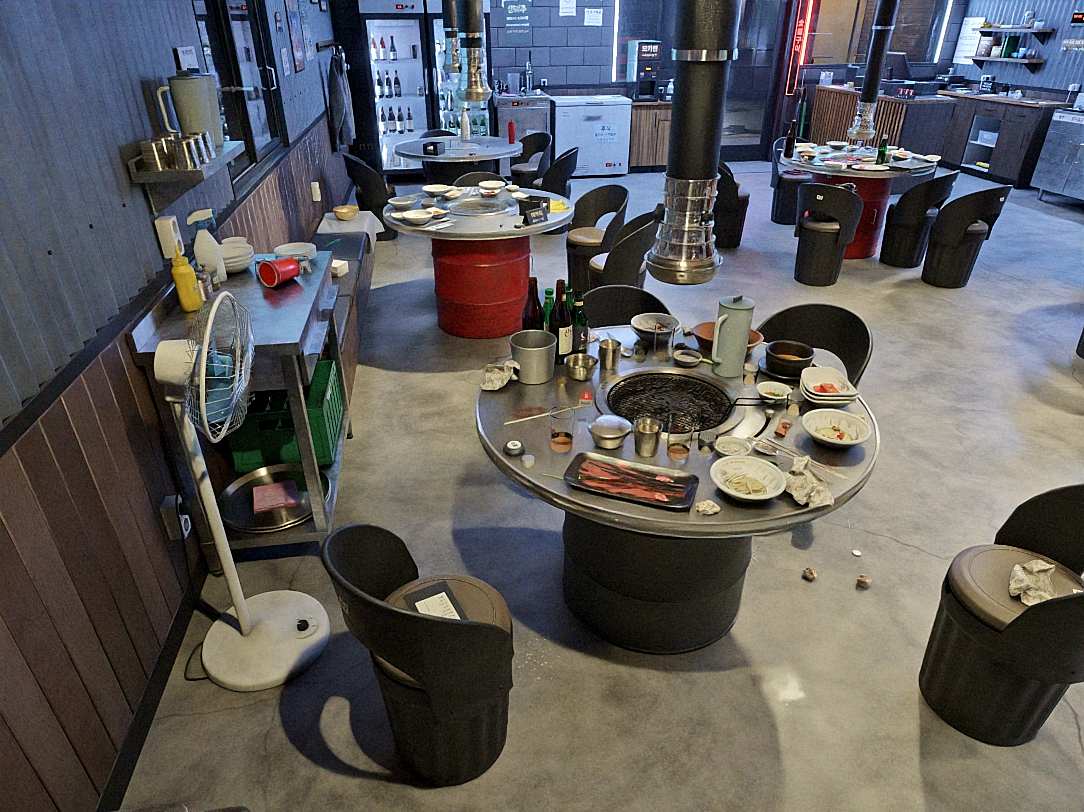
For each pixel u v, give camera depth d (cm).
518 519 259.9
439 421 323.7
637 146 817.1
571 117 774.3
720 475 160.0
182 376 156.5
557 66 801.5
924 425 317.5
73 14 175.6
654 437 167.3
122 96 199.4
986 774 171.4
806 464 158.9
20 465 138.3
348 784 170.3
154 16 228.7
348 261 398.7
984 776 171.0
